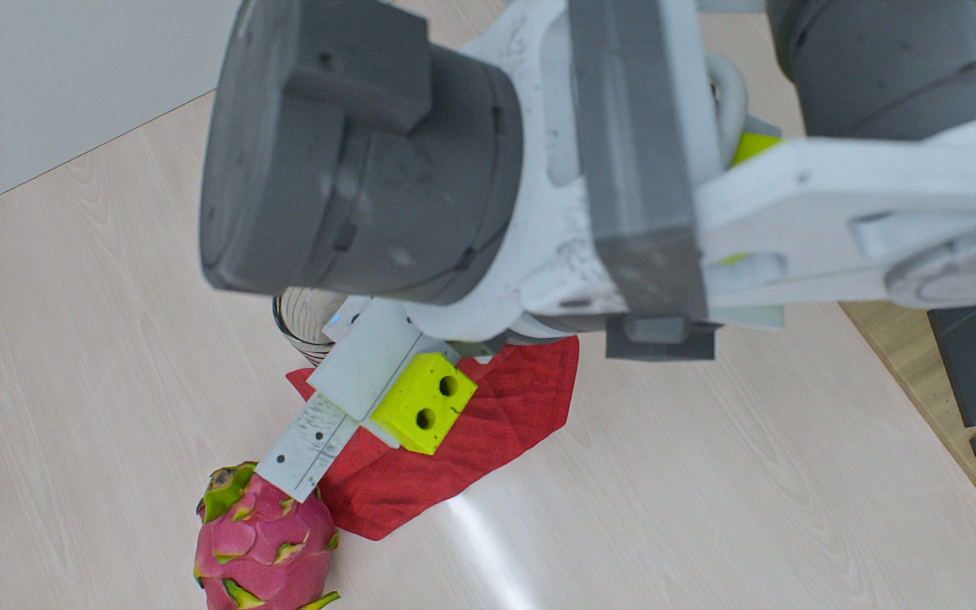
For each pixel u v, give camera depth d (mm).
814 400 432
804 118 126
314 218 109
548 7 130
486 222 129
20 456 434
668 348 157
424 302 145
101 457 432
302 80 98
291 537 344
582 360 443
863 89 106
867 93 106
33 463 432
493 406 434
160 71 472
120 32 431
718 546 408
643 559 407
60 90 443
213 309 460
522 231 128
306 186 106
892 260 108
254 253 110
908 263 107
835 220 89
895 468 418
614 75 93
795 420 429
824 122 116
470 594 403
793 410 430
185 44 464
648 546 409
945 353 421
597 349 445
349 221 116
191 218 480
